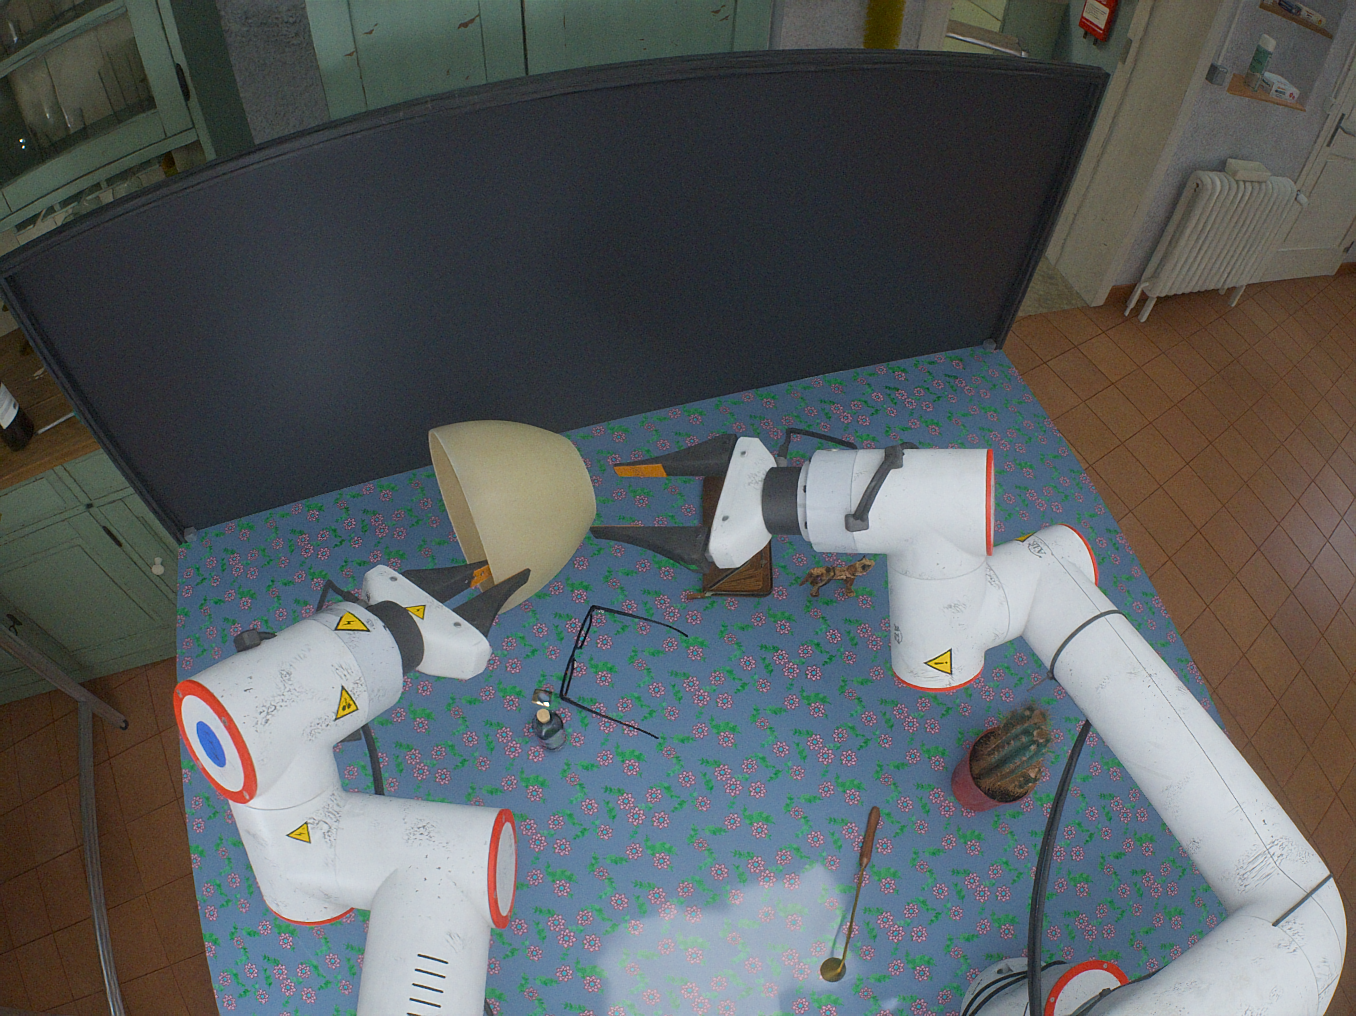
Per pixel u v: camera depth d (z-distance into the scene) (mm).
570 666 1054
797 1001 820
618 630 1087
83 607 1442
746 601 1119
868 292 1217
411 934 378
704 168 927
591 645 1072
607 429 1277
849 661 1074
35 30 750
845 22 1474
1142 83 2016
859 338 1309
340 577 1108
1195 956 338
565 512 677
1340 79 1884
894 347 1359
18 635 1400
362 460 1158
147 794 1574
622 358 1174
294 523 1155
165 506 1057
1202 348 2656
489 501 629
